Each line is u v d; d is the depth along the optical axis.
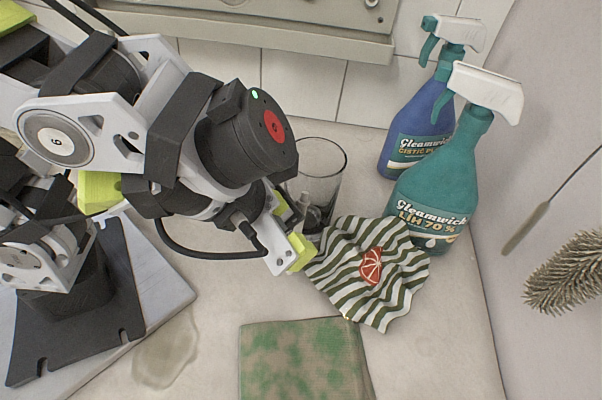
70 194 0.324
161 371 0.387
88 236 0.355
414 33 0.573
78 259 0.369
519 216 0.436
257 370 0.385
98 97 0.181
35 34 0.214
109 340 0.380
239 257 0.262
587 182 0.331
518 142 0.460
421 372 0.412
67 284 0.347
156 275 0.448
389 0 0.529
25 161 0.301
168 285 0.440
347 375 0.398
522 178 0.441
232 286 0.464
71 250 0.321
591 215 0.321
